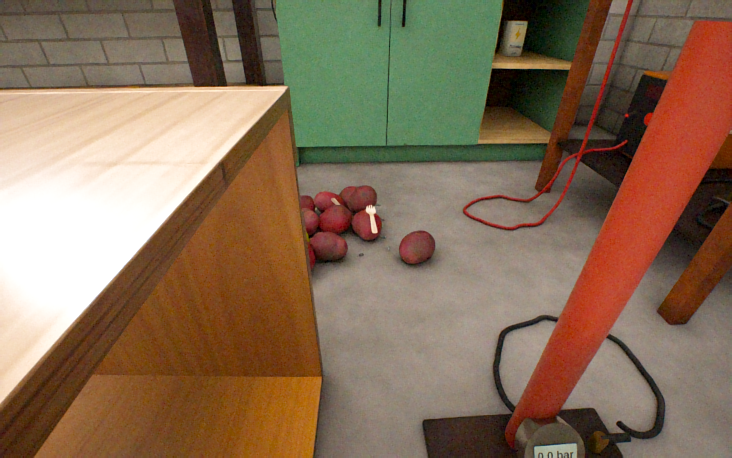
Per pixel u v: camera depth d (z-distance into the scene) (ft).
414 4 3.130
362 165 4.090
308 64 3.368
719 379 1.758
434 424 1.532
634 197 0.773
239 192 1.123
